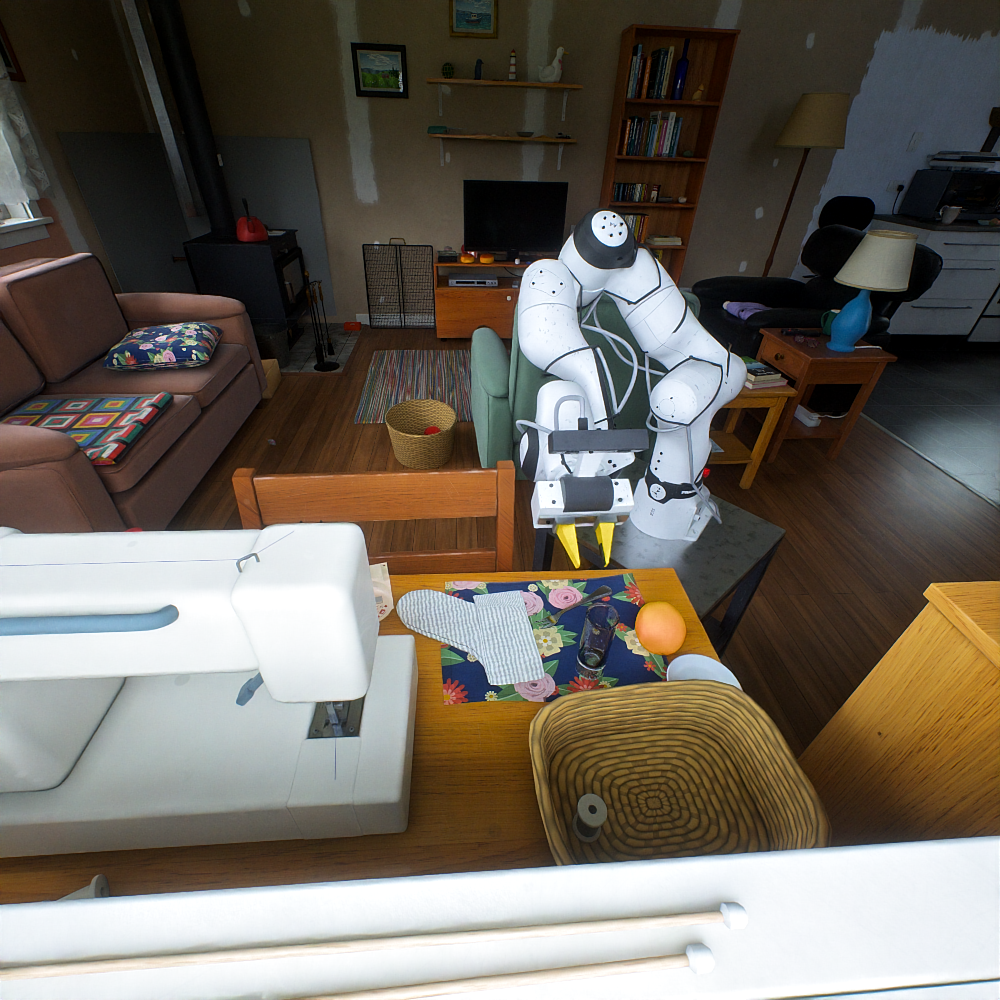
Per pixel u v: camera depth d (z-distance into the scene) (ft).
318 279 12.552
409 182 11.511
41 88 7.749
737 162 11.702
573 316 2.827
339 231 12.022
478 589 2.416
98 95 8.986
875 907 0.704
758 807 1.632
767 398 6.594
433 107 10.713
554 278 2.812
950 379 11.441
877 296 8.677
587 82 10.630
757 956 0.658
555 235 11.661
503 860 1.514
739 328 9.180
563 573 2.527
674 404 2.854
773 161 11.738
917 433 9.180
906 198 12.197
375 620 1.433
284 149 10.906
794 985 0.636
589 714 1.749
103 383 6.639
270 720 1.565
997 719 1.447
